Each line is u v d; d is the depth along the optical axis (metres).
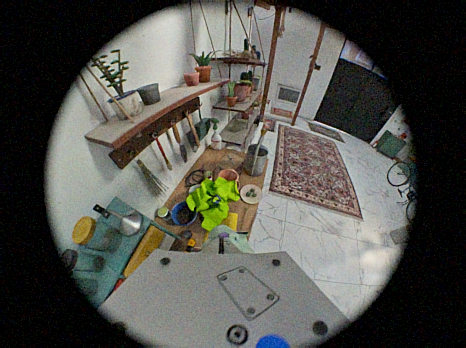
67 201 0.178
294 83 2.805
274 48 1.012
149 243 0.276
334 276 0.922
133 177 0.392
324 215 1.403
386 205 1.454
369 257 0.975
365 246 1.075
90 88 0.161
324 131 3.029
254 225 1.341
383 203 1.485
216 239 0.145
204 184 0.605
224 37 0.546
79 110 0.159
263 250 1.164
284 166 1.950
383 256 0.938
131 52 0.202
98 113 0.206
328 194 1.610
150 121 0.219
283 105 3.459
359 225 1.272
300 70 2.458
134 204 0.423
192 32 0.338
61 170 0.156
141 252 0.249
